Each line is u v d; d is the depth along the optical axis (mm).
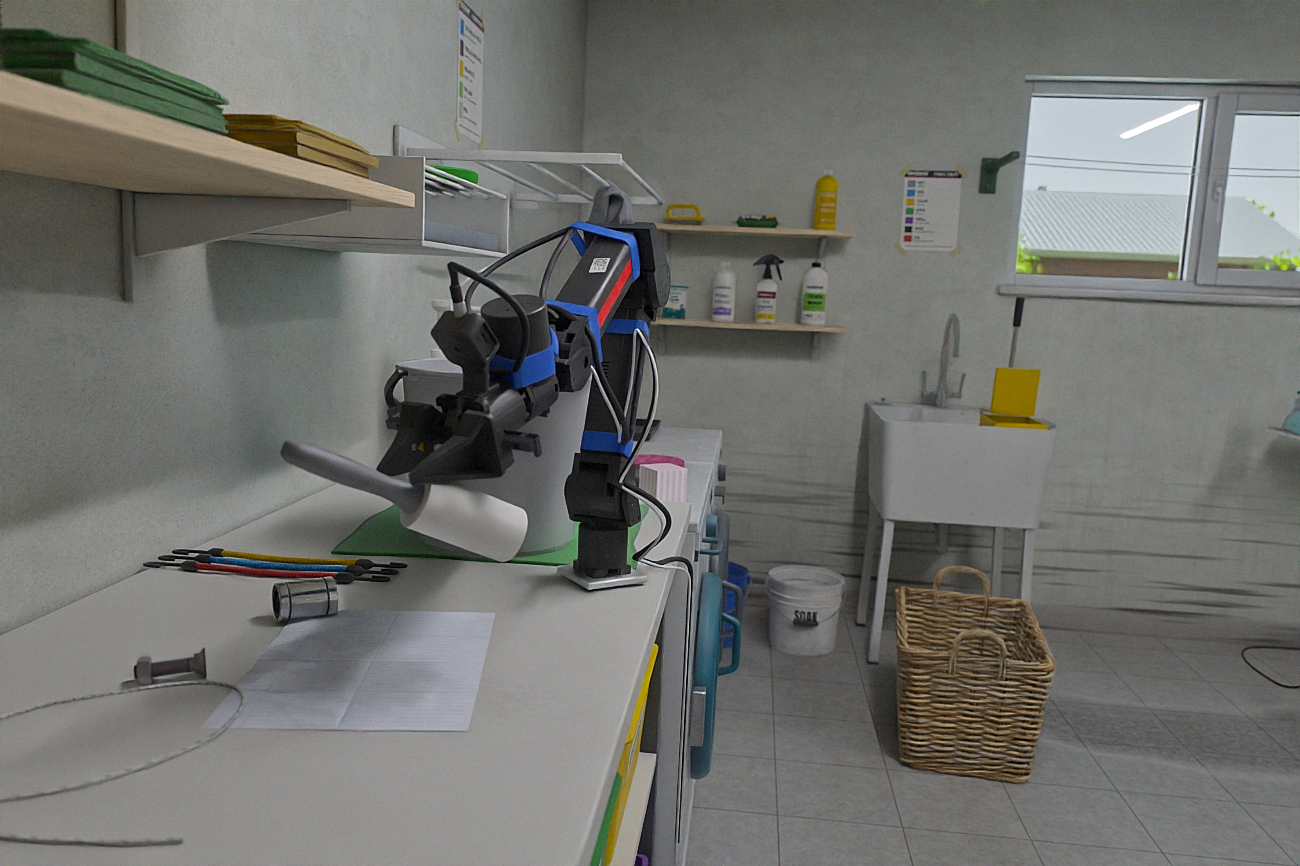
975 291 3836
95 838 636
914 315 3874
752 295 3934
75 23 1035
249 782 714
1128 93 3749
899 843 2356
